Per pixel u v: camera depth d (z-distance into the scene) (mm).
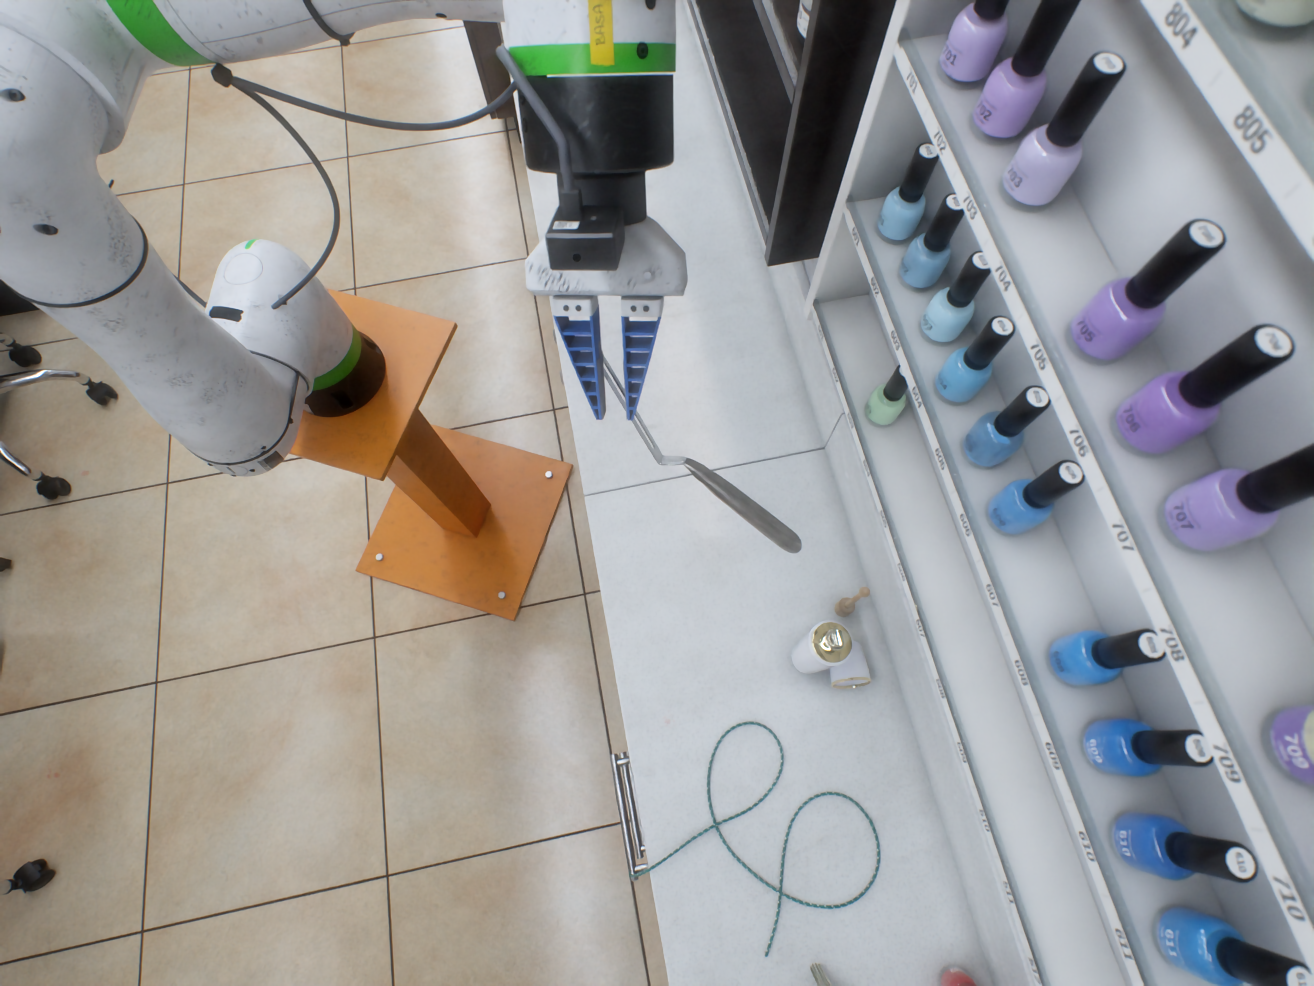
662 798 755
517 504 1751
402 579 1688
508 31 390
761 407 922
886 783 757
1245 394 298
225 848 1497
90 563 1729
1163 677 380
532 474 1780
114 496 1792
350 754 1560
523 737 1566
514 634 1648
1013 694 539
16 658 1649
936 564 577
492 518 1739
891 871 726
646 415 921
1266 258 277
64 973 1420
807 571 842
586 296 489
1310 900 256
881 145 495
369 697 1603
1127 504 311
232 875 1478
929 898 717
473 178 2149
